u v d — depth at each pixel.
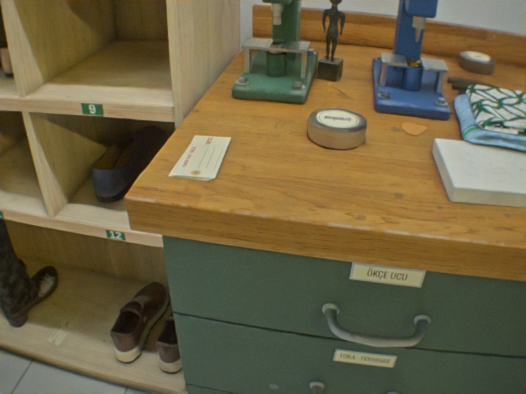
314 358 0.599
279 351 0.605
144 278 1.504
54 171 0.890
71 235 1.473
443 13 0.893
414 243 0.431
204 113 0.648
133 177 1.011
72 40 0.883
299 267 0.516
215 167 0.517
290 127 0.611
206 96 0.700
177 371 1.211
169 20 0.640
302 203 0.467
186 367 0.673
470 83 0.764
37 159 0.836
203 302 0.582
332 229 0.442
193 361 0.660
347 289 0.519
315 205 0.464
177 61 0.672
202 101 0.684
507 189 0.453
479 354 0.539
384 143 0.577
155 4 1.006
